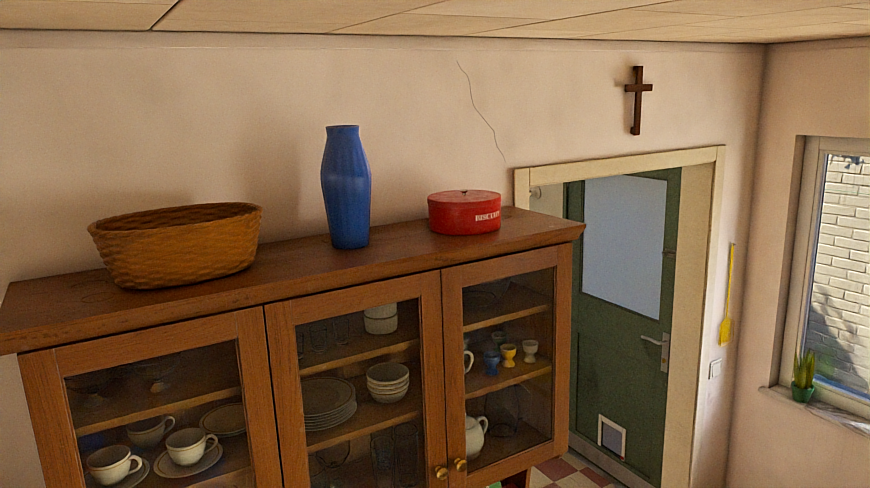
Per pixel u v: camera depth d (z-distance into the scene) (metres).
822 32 1.927
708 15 1.345
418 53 1.658
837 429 2.449
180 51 1.351
